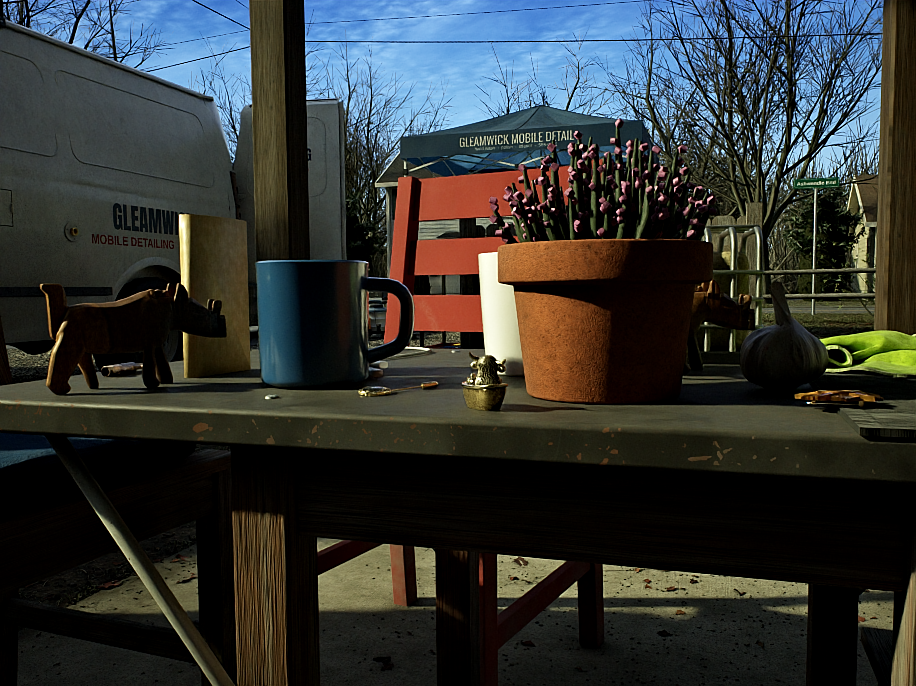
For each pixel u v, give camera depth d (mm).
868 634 834
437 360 810
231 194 5823
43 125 4221
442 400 518
